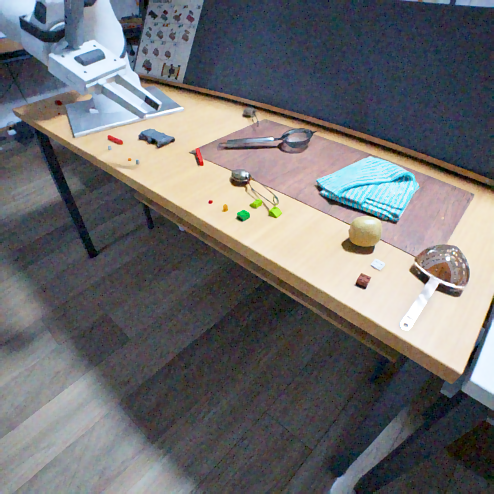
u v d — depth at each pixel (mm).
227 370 1145
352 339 1227
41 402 1043
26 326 1271
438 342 369
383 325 390
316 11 778
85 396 1066
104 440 963
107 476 888
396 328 386
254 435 982
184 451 946
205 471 905
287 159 688
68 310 1333
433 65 645
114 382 1107
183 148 740
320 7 770
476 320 390
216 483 882
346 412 1028
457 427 431
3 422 989
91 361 1164
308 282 443
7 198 1995
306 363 1160
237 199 584
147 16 1161
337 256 477
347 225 529
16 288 1423
